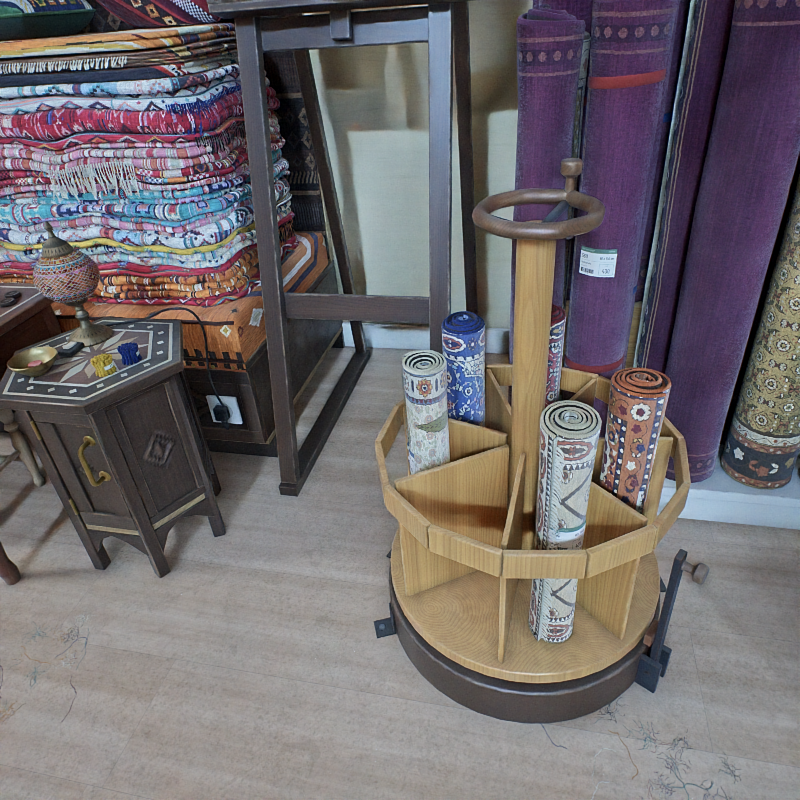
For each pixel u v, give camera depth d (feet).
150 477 4.267
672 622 3.996
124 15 5.284
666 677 3.686
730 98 3.309
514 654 3.398
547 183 3.650
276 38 4.121
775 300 3.883
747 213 3.496
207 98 4.475
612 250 3.776
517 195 2.967
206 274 4.966
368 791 3.267
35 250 5.191
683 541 4.558
